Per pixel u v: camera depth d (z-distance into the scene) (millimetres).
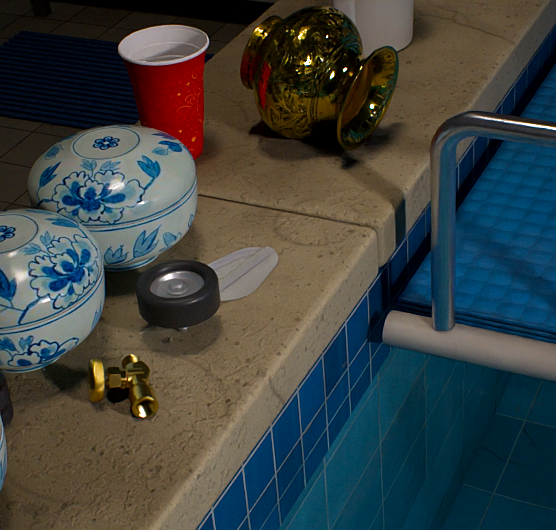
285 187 1144
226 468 890
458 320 1144
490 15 1425
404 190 1130
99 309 936
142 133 1035
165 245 1019
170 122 1161
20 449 877
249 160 1189
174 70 1127
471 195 1296
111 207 981
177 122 1162
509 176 1322
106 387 913
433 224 1063
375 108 1205
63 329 903
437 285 1093
